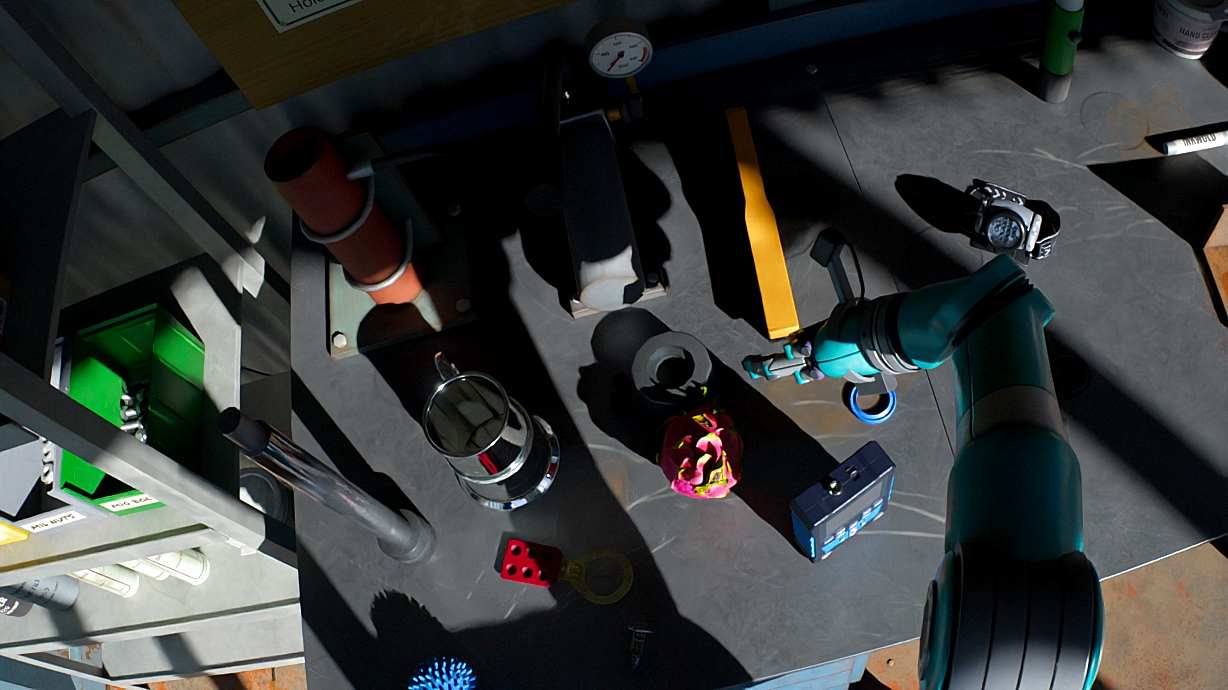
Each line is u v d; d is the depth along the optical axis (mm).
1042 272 889
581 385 956
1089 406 821
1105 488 785
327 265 1102
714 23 1122
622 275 913
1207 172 887
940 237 932
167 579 1433
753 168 942
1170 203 884
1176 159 903
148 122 1027
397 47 953
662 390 889
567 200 972
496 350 996
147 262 1334
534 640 856
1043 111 967
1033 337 535
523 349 989
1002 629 381
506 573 882
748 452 886
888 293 920
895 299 668
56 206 842
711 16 1109
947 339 611
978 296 582
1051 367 841
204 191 1225
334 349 1032
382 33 931
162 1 926
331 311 1056
